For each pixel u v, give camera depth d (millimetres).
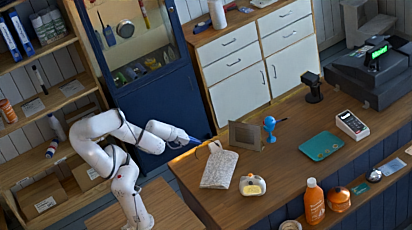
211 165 2371
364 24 4938
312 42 4113
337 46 4792
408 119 2358
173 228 2178
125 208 2117
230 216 2111
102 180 3782
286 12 3856
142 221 2175
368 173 2322
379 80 2407
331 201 2211
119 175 2069
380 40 2681
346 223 2512
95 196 3775
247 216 2088
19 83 3428
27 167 3495
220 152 2419
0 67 3073
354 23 4470
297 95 2712
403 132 2420
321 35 4707
